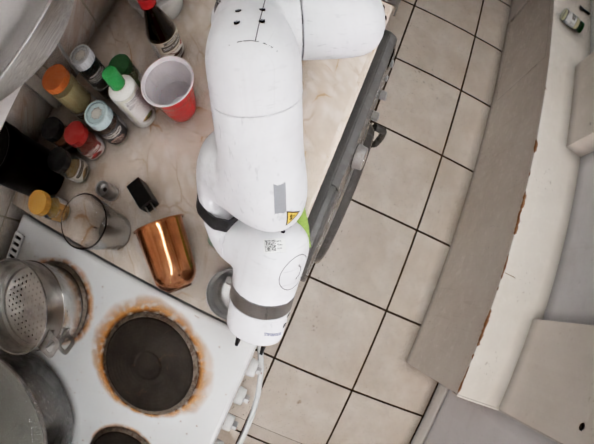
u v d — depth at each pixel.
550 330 0.966
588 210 1.025
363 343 1.624
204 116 0.780
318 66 0.794
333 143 0.774
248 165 0.351
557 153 1.151
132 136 0.775
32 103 0.705
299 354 1.618
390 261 1.666
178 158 0.769
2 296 0.662
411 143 1.728
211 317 0.763
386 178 1.708
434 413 1.499
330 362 1.615
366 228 1.682
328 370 1.611
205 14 0.810
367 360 1.616
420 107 1.750
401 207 1.693
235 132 0.332
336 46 0.371
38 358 0.715
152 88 0.699
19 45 0.279
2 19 0.244
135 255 0.746
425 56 1.783
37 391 0.618
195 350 0.749
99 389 0.737
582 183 1.101
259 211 0.381
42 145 0.700
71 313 0.692
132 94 0.649
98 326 0.753
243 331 0.506
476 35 1.806
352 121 0.858
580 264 0.985
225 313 0.708
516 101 1.436
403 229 1.682
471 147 1.729
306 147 0.772
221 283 0.727
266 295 0.458
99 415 0.729
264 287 0.452
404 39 1.793
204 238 0.751
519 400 0.964
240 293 0.471
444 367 1.235
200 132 0.775
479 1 1.835
